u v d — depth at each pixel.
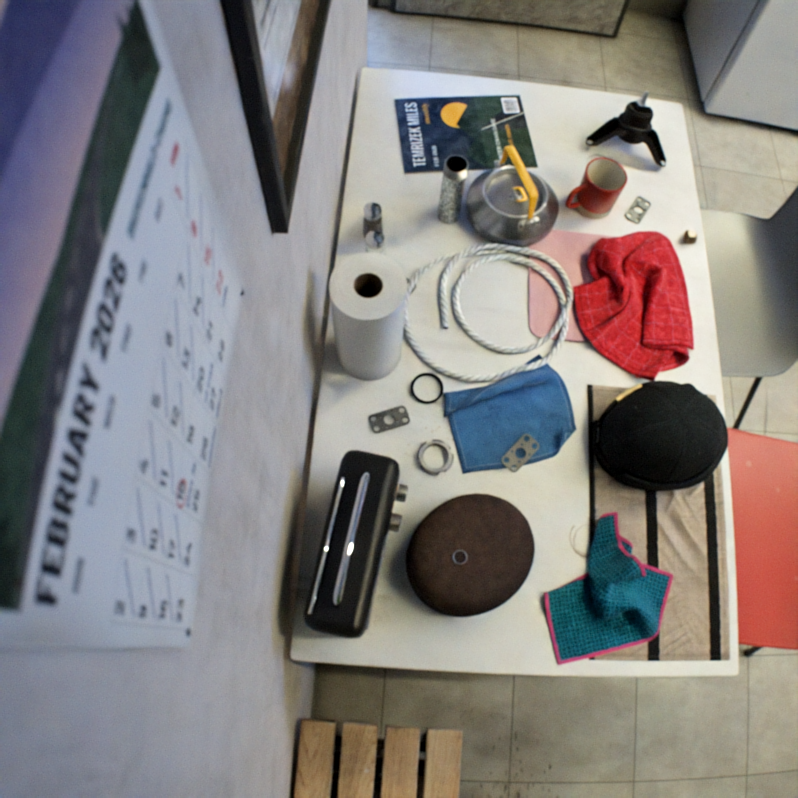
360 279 0.981
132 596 0.356
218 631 0.584
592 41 2.481
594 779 1.594
